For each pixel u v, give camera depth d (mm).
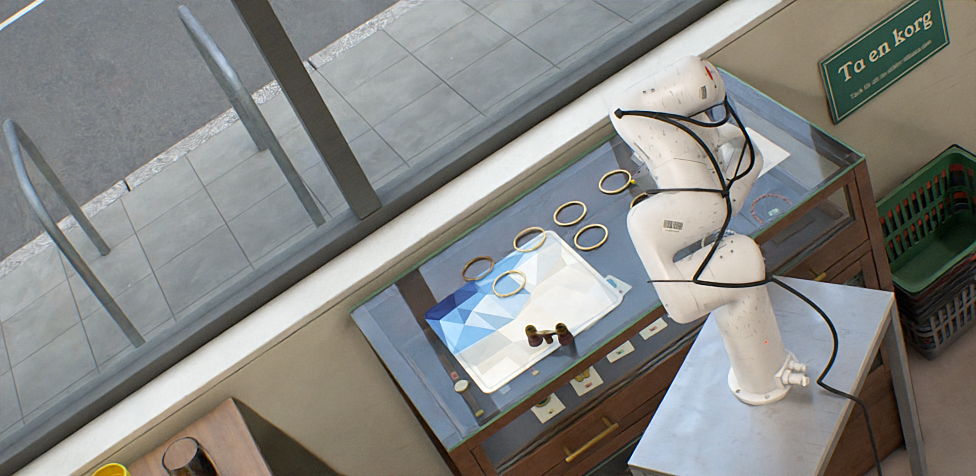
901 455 2969
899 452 2978
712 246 1914
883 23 3002
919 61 3123
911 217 3244
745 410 2076
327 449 2830
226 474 2446
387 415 2864
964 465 2874
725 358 2177
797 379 2037
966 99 3290
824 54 2969
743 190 2264
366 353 2754
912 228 3256
